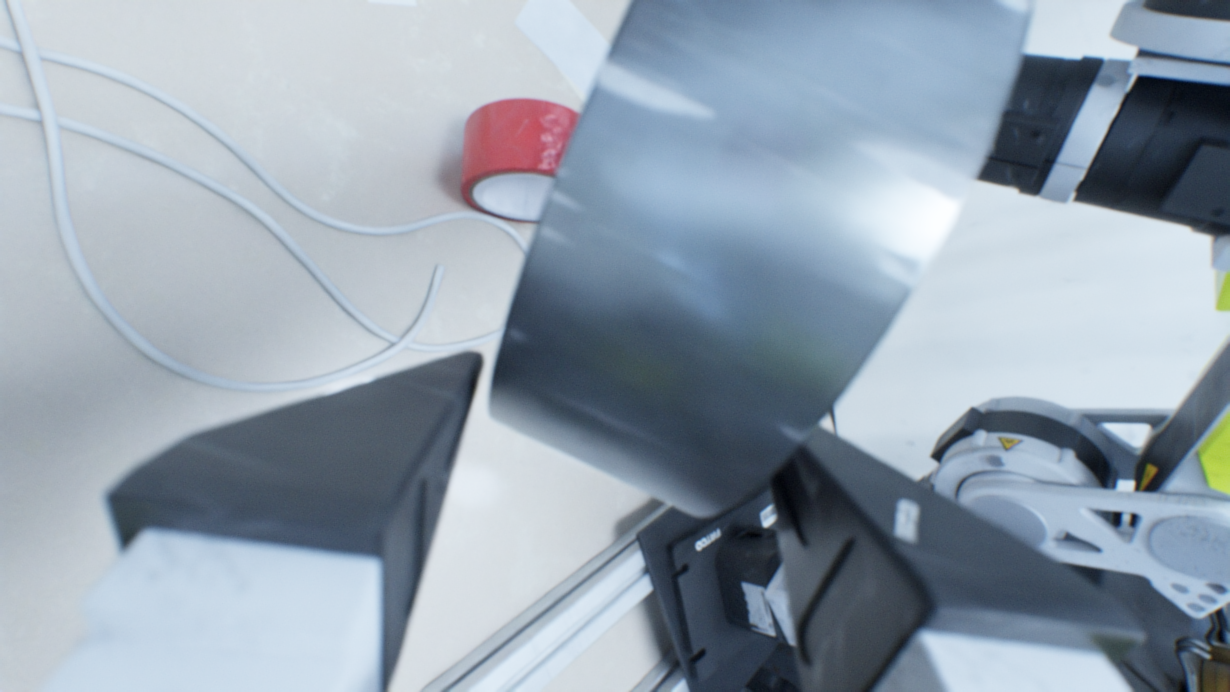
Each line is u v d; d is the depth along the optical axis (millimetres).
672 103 70
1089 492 274
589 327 81
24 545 294
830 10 71
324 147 413
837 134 70
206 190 364
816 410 79
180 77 362
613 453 101
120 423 324
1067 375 609
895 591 67
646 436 92
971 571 68
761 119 70
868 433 781
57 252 316
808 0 71
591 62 592
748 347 77
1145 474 288
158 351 334
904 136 70
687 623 510
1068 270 569
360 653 56
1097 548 284
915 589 64
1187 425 264
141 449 328
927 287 667
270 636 50
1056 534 299
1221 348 264
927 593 63
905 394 739
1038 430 306
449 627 429
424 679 413
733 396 81
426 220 450
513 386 95
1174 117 203
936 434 716
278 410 74
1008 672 60
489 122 415
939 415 711
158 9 359
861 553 76
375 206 432
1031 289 602
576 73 576
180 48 364
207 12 376
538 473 494
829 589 83
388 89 449
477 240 483
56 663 297
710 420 85
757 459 87
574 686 491
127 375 328
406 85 459
